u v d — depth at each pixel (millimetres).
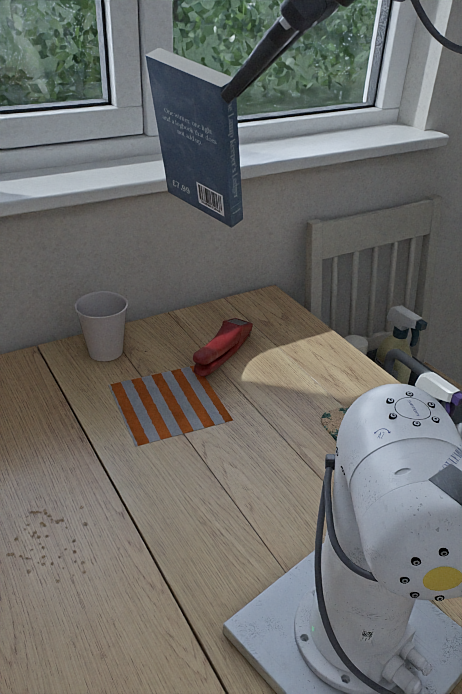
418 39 1316
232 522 794
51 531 772
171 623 676
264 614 670
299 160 1171
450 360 1928
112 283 1158
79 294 1135
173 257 1198
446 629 665
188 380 1037
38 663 636
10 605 688
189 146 785
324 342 1151
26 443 899
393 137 1311
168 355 1097
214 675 632
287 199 1268
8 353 1084
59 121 1054
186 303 1274
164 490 834
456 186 1516
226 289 1309
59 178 1026
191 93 719
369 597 542
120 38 1036
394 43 1309
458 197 1542
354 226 1332
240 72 644
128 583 715
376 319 1628
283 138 1275
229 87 666
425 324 1298
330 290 1478
